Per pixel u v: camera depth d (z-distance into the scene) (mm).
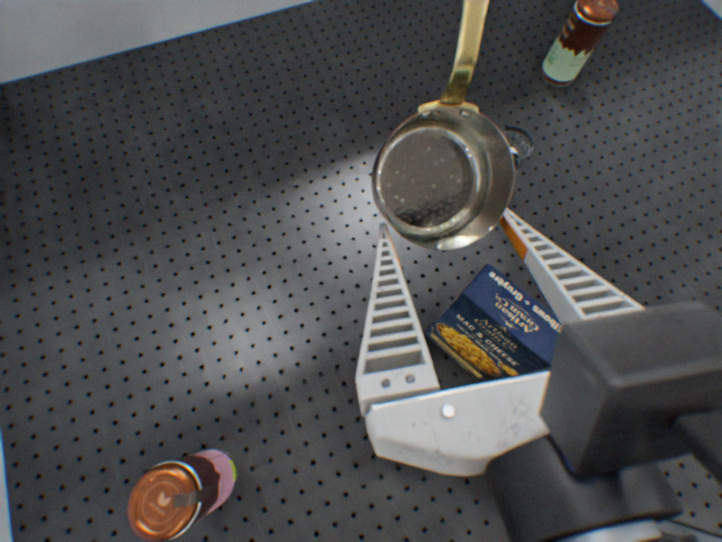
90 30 678
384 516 474
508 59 753
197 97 697
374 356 185
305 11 784
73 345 536
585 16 613
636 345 94
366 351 188
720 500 491
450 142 287
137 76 711
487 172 283
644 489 123
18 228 596
